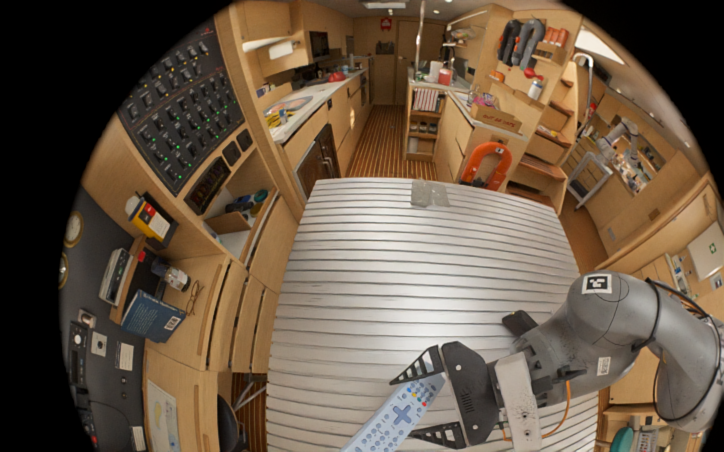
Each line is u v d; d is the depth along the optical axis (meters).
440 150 1.559
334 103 1.017
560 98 0.754
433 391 0.272
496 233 0.691
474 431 0.199
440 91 1.103
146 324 0.298
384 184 0.743
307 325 0.537
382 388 0.491
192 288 0.453
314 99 0.828
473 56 0.816
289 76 1.107
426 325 0.566
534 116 0.647
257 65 0.603
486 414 0.198
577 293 0.153
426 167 1.876
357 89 1.562
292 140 0.687
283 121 0.644
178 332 0.433
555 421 0.456
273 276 0.911
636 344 0.099
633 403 0.831
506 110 0.885
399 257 0.624
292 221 1.048
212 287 0.485
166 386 0.357
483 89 1.068
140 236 0.302
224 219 0.627
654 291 0.081
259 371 0.772
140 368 0.333
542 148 1.125
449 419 0.468
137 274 0.347
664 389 0.060
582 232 1.779
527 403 0.122
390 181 0.752
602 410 1.058
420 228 0.668
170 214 0.294
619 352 0.107
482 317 0.570
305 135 0.791
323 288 0.577
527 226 0.727
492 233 0.694
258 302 0.789
